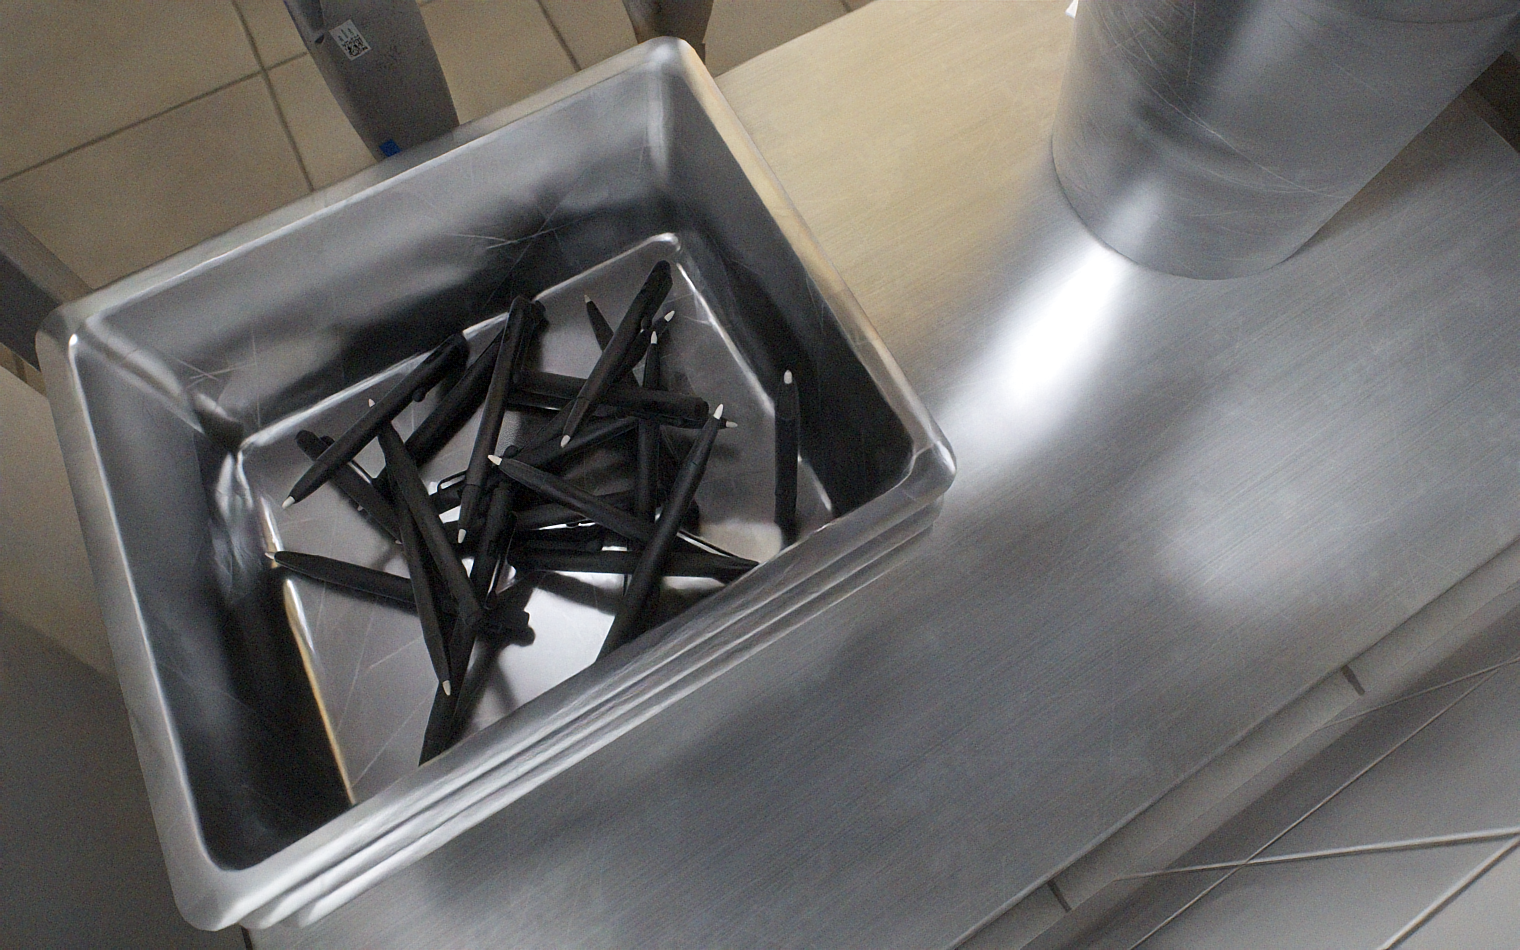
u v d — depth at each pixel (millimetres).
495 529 429
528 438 486
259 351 450
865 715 492
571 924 455
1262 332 580
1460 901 290
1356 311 586
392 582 443
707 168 459
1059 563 524
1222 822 623
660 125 473
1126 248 594
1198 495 539
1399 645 744
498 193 456
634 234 523
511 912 457
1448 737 468
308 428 488
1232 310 586
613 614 450
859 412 407
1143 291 592
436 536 419
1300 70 429
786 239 412
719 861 465
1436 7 386
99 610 634
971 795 477
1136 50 483
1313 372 569
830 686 498
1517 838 306
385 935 453
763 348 479
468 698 435
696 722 491
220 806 335
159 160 935
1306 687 497
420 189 435
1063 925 641
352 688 437
